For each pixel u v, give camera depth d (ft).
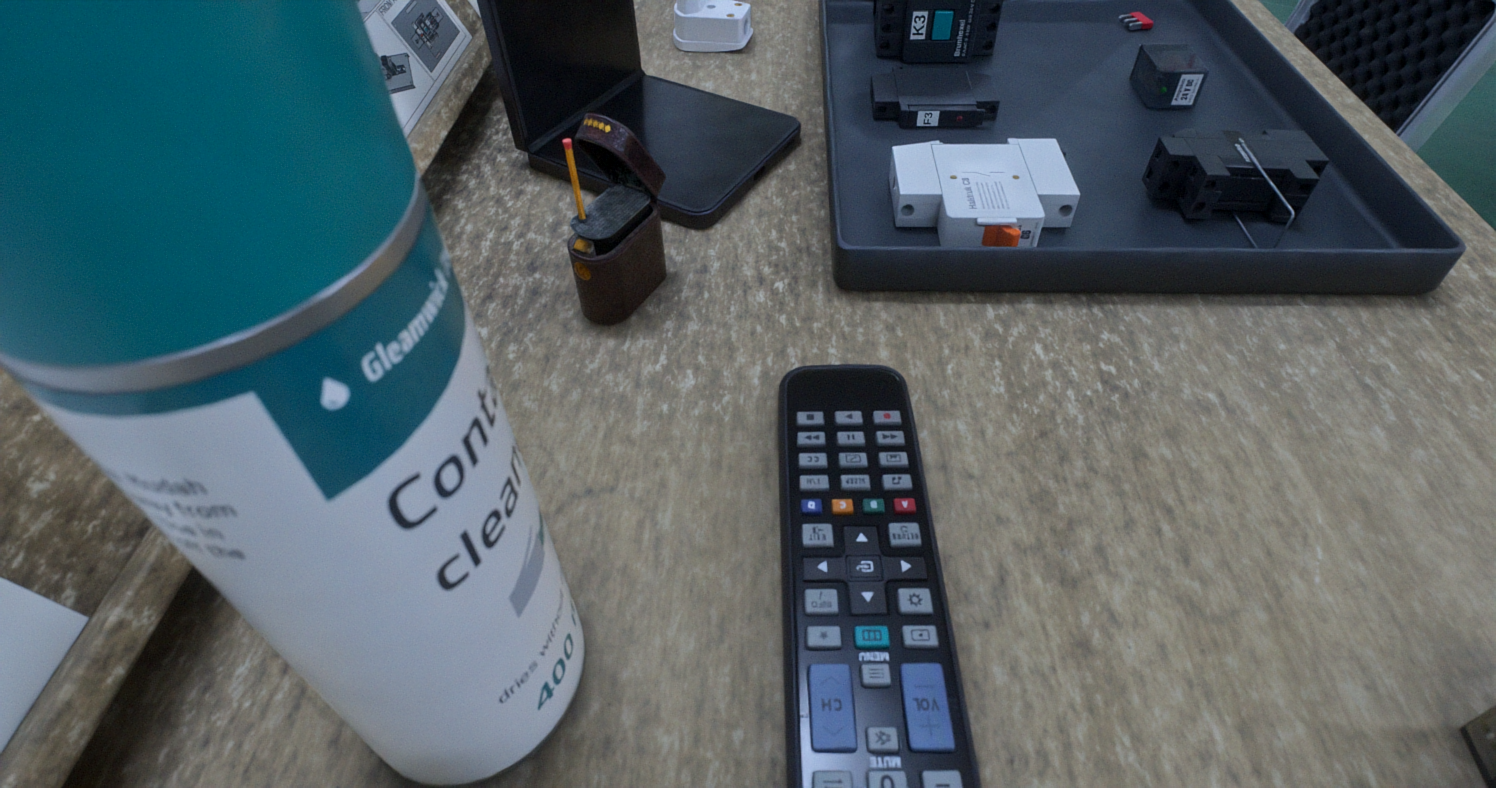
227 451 0.368
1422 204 1.126
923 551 0.775
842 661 0.701
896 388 0.926
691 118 1.446
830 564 0.767
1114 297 1.123
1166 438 0.945
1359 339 1.053
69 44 0.250
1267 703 0.729
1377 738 0.705
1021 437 0.952
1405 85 4.392
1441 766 0.688
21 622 0.677
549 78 1.364
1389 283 1.088
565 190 1.349
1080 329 1.080
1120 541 0.850
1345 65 4.856
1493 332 1.055
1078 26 1.727
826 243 1.228
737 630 0.791
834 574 0.759
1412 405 0.971
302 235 0.334
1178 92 1.442
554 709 0.701
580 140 1.008
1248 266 1.078
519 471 0.572
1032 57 1.629
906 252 1.086
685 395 1.014
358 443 0.404
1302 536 0.849
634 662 0.771
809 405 0.911
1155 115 1.453
